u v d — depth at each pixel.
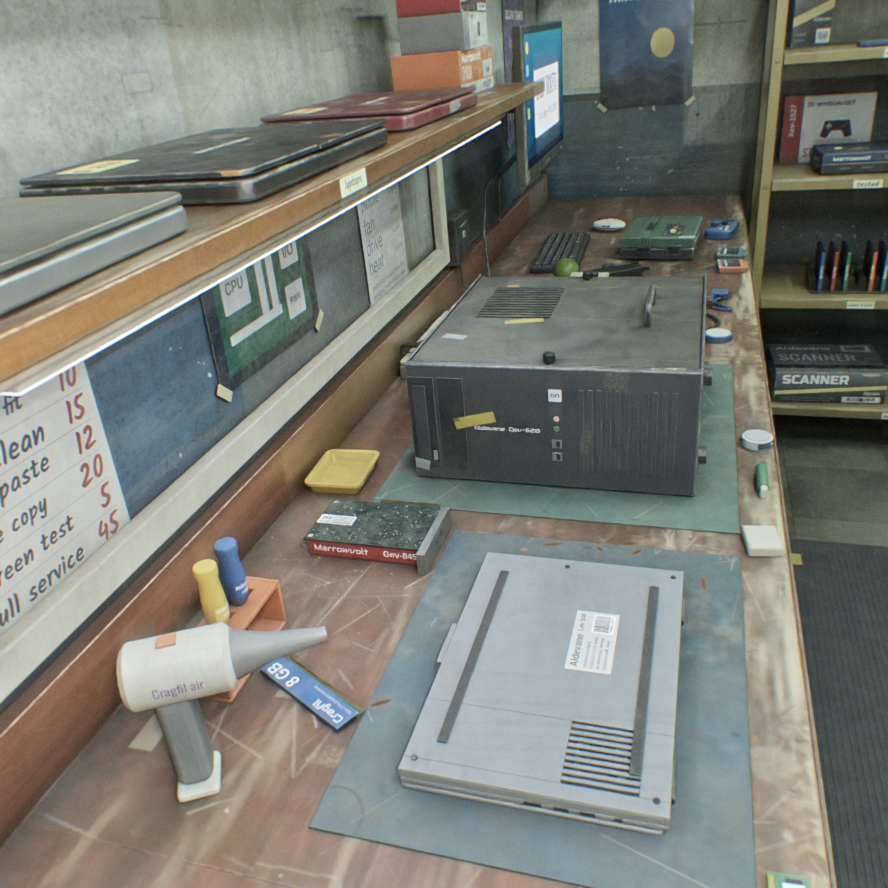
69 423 0.778
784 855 0.634
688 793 0.688
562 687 0.776
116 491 0.847
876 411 2.611
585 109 2.818
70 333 0.409
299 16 1.170
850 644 1.871
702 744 0.733
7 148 0.695
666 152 2.809
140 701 0.658
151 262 0.471
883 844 1.429
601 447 1.100
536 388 1.087
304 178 0.684
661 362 1.059
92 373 0.809
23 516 0.730
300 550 1.069
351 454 1.263
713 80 2.668
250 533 1.075
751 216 2.794
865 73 2.541
